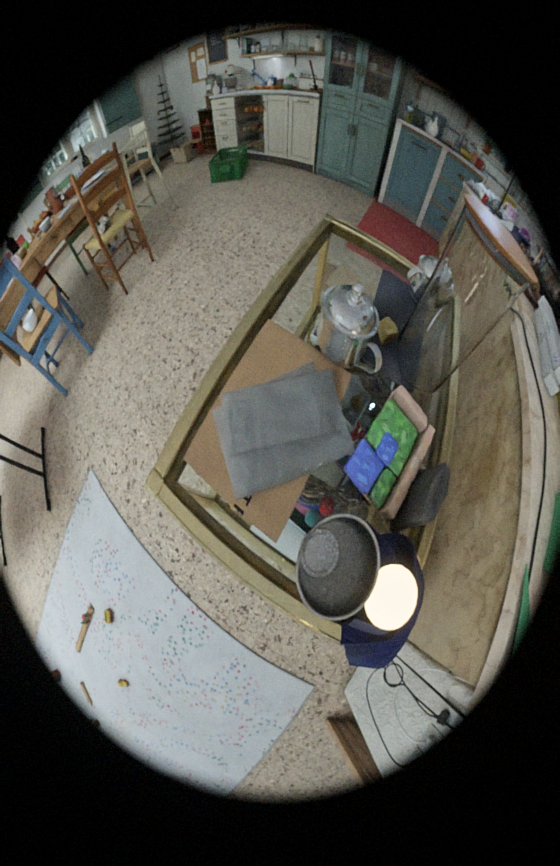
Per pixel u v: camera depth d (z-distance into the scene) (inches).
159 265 58.09
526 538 4.83
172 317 50.39
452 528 12.12
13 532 29.38
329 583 9.08
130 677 23.90
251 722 23.06
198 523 10.83
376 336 14.50
